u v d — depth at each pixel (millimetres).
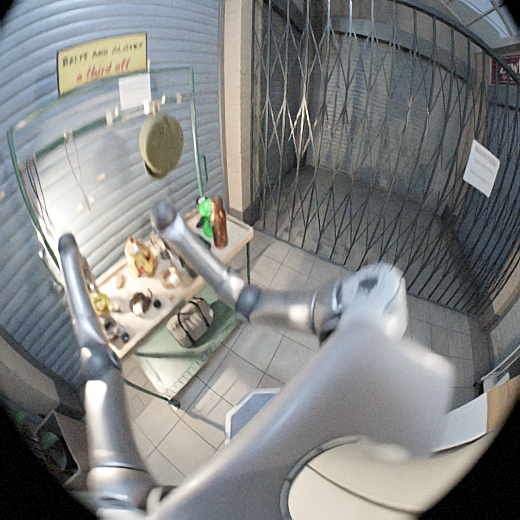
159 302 567
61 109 397
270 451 62
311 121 3438
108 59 367
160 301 574
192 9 794
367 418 69
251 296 429
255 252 1898
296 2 1783
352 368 104
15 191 240
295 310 310
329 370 106
